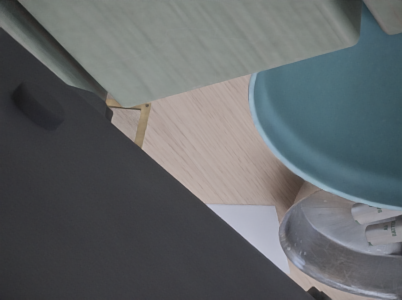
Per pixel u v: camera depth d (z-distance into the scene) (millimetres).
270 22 265
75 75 301
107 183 110
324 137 533
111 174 113
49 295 81
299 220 717
